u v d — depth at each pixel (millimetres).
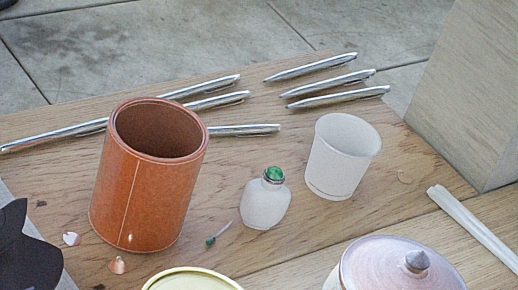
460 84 1058
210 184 966
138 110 871
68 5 2746
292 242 936
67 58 2576
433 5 3247
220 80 1074
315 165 979
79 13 2733
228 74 1103
